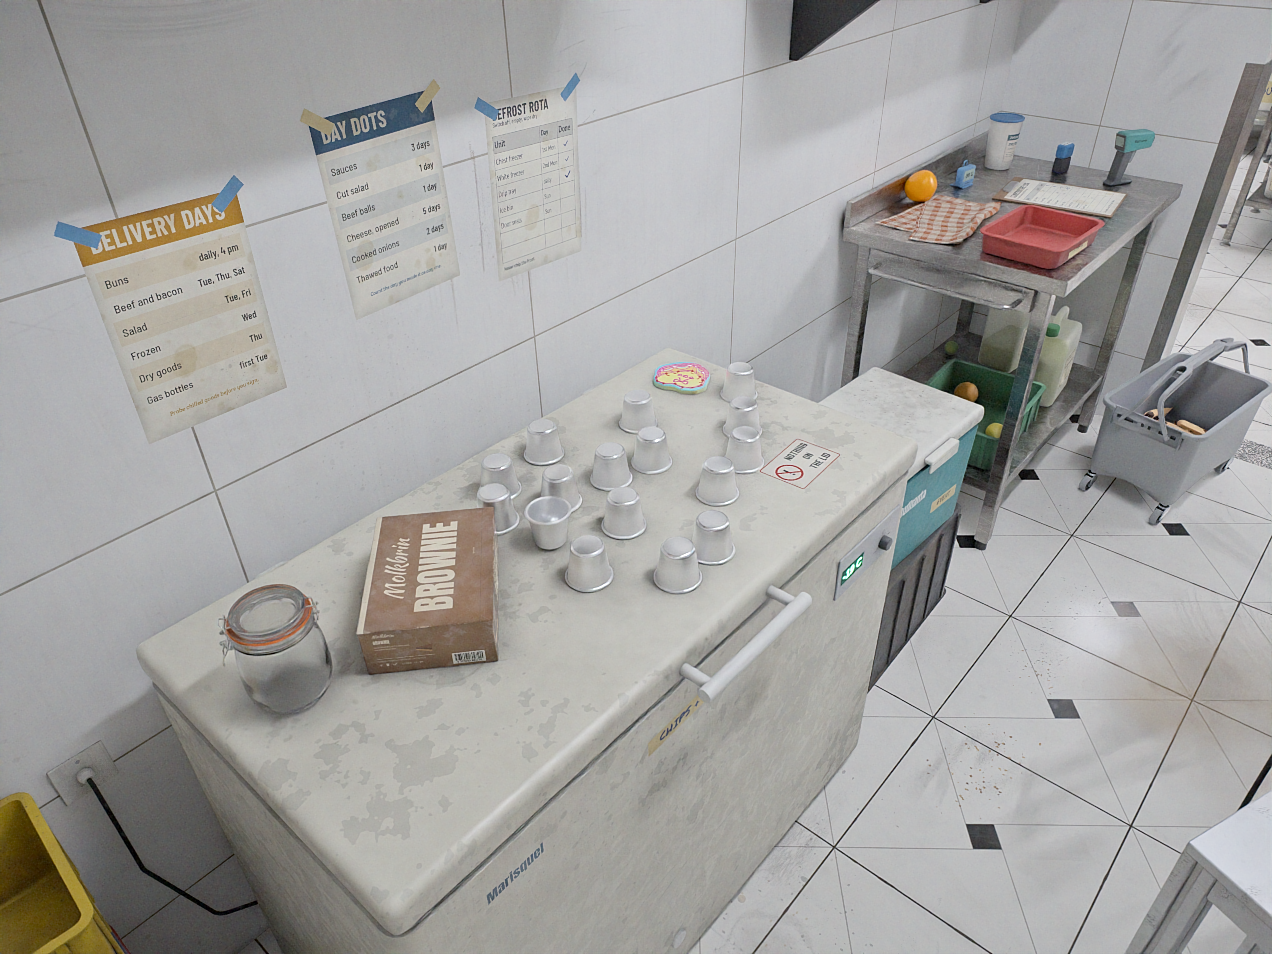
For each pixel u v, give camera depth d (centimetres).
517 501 146.5
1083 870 184.1
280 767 105.2
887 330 298.0
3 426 108.8
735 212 207.3
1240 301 399.7
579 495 146.5
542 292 169.7
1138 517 277.1
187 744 127.0
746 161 203.2
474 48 138.7
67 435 114.7
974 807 196.5
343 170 129.7
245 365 129.5
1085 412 311.6
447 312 154.1
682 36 172.4
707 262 206.3
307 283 132.2
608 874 127.7
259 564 144.3
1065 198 257.8
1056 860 186.0
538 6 144.8
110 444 119.3
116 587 127.4
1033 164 285.8
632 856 131.8
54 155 102.3
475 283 156.4
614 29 158.8
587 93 159.6
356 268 137.3
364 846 96.7
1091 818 193.7
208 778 128.4
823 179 231.3
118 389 117.4
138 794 143.2
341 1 120.5
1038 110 293.6
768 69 196.6
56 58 99.1
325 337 137.9
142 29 104.3
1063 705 218.6
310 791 102.5
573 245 171.1
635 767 121.3
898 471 155.6
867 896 180.6
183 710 116.0
